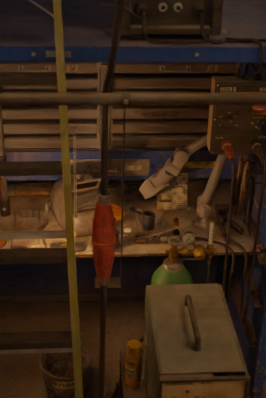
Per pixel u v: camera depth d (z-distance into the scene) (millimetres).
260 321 3312
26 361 3889
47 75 2518
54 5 2464
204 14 2647
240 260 3612
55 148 3429
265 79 2926
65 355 3708
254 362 3436
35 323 4176
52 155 3418
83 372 3499
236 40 2707
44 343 2615
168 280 3026
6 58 2617
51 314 4253
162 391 2413
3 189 3333
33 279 4309
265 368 3416
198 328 2537
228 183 3805
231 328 2623
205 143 3209
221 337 2577
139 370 2837
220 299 2776
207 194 3324
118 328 4154
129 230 3338
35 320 4200
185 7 2670
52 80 2502
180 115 3386
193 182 3805
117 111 3354
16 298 4362
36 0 3214
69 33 2762
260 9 3170
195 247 3024
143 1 2647
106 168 2124
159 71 3277
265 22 2978
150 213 3380
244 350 3660
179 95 2000
